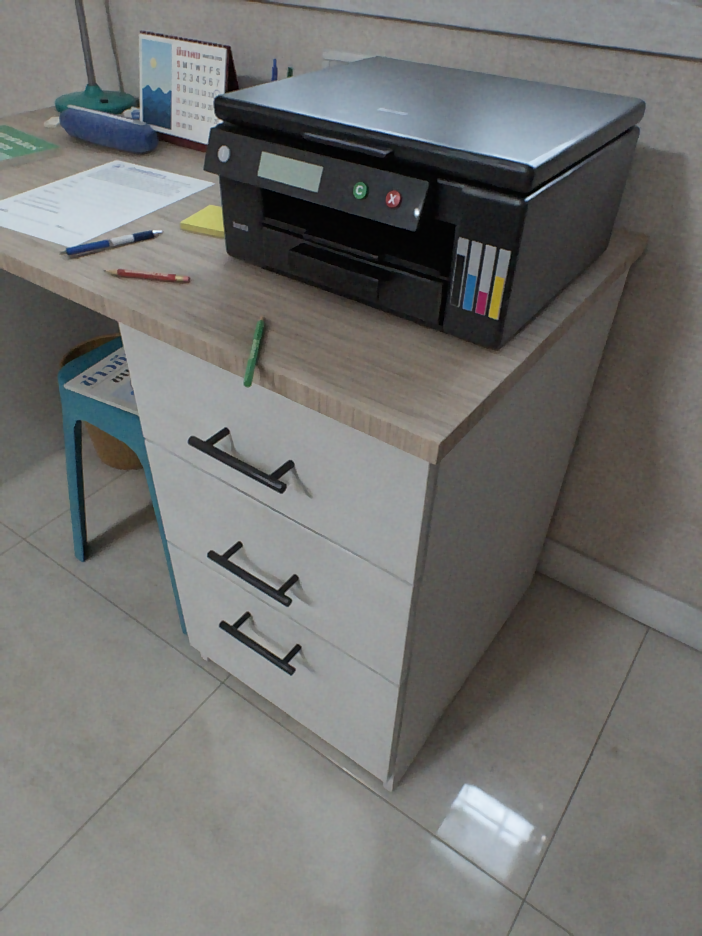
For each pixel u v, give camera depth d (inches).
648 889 39.38
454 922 37.87
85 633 51.65
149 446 35.92
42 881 38.86
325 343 27.66
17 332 59.16
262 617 38.84
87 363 47.12
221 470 32.90
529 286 27.08
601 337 39.83
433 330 28.71
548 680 49.65
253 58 47.77
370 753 39.99
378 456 25.63
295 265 29.43
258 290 31.09
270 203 30.76
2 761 44.04
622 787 43.84
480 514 33.02
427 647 35.10
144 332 29.77
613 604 54.40
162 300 30.10
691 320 39.75
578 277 33.06
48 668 49.29
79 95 54.16
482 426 27.45
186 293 30.67
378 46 42.06
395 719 36.05
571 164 25.54
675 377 42.11
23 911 37.71
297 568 33.59
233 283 31.56
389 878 39.46
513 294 25.89
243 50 47.90
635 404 44.64
